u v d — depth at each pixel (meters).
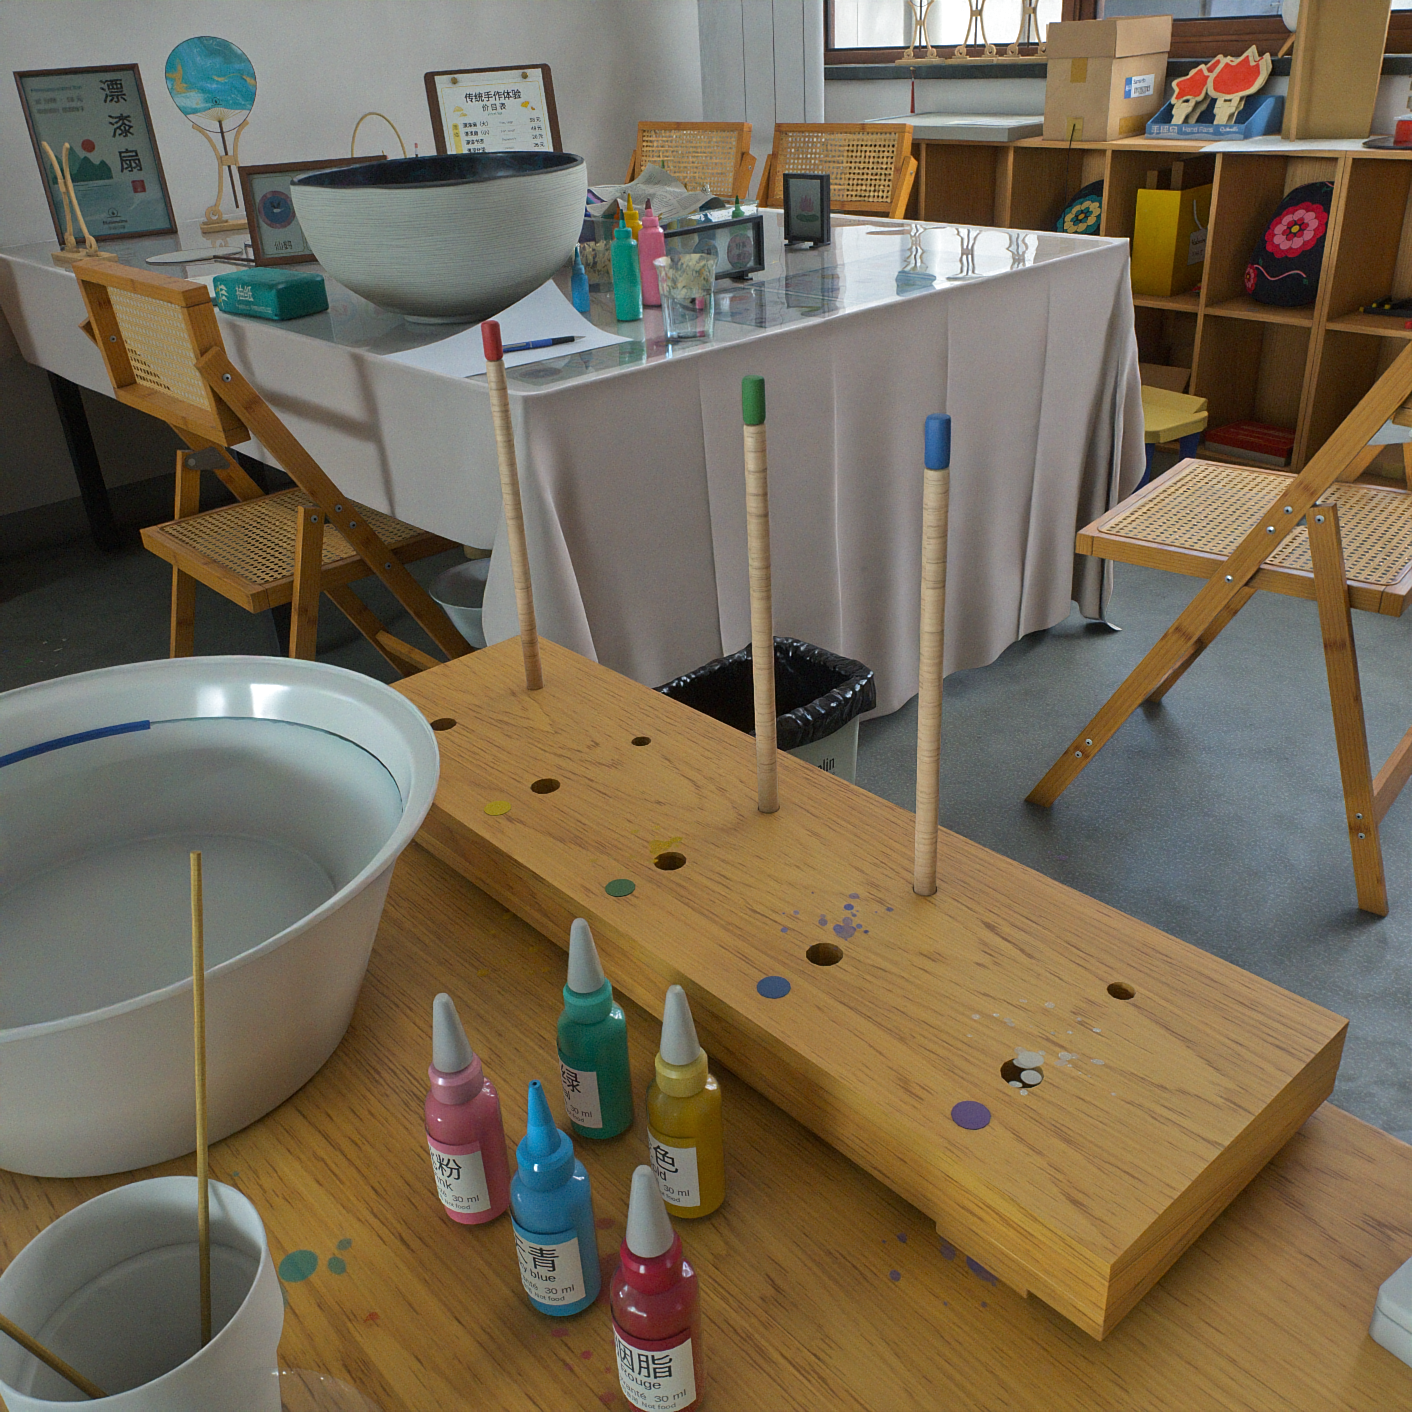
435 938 0.658
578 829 0.656
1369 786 1.781
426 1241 0.494
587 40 4.114
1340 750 1.784
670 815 0.663
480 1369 0.446
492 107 2.803
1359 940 1.796
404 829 0.533
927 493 0.508
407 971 0.637
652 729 0.743
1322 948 1.786
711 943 0.570
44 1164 0.518
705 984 0.546
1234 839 2.023
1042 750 2.291
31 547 3.495
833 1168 0.515
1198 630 1.845
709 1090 0.477
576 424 1.699
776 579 2.049
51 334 2.955
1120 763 2.239
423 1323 0.463
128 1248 0.409
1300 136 3.326
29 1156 0.513
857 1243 0.483
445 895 0.690
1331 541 1.684
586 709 0.769
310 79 3.593
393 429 1.908
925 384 2.134
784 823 0.651
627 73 4.246
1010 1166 0.453
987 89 4.120
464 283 1.941
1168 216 3.528
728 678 1.748
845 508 2.108
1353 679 1.735
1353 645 1.729
